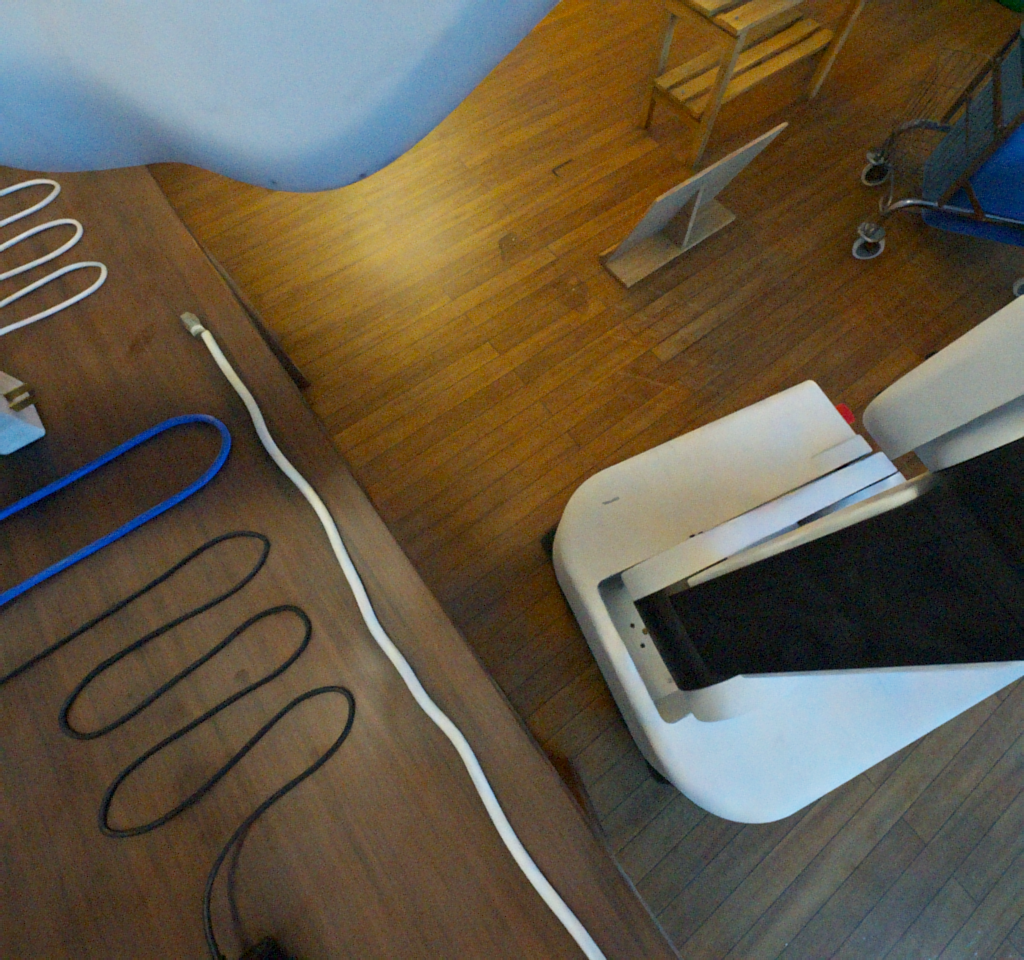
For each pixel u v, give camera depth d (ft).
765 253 4.495
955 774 3.007
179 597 1.025
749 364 4.065
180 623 1.006
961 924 2.745
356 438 3.813
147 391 1.202
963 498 0.813
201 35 0.265
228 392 1.201
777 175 4.856
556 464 3.739
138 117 0.329
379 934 0.827
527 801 0.896
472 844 0.872
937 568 0.894
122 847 0.869
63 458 1.137
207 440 1.155
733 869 2.833
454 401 3.933
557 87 5.330
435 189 4.776
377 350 4.105
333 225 4.605
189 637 0.997
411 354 4.092
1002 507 0.742
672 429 3.848
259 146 0.306
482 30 0.261
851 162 4.924
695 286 4.356
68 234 1.383
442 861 0.863
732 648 1.542
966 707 2.040
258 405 1.189
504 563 3.466
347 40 0.260
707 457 2.422
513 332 4.174
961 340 0.686
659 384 3.994
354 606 1.019
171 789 0.901
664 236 4.523
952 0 5.930
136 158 0.412
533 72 5.421
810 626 1.217
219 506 1.097
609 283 4.366
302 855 0.866
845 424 2.489
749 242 4.542
